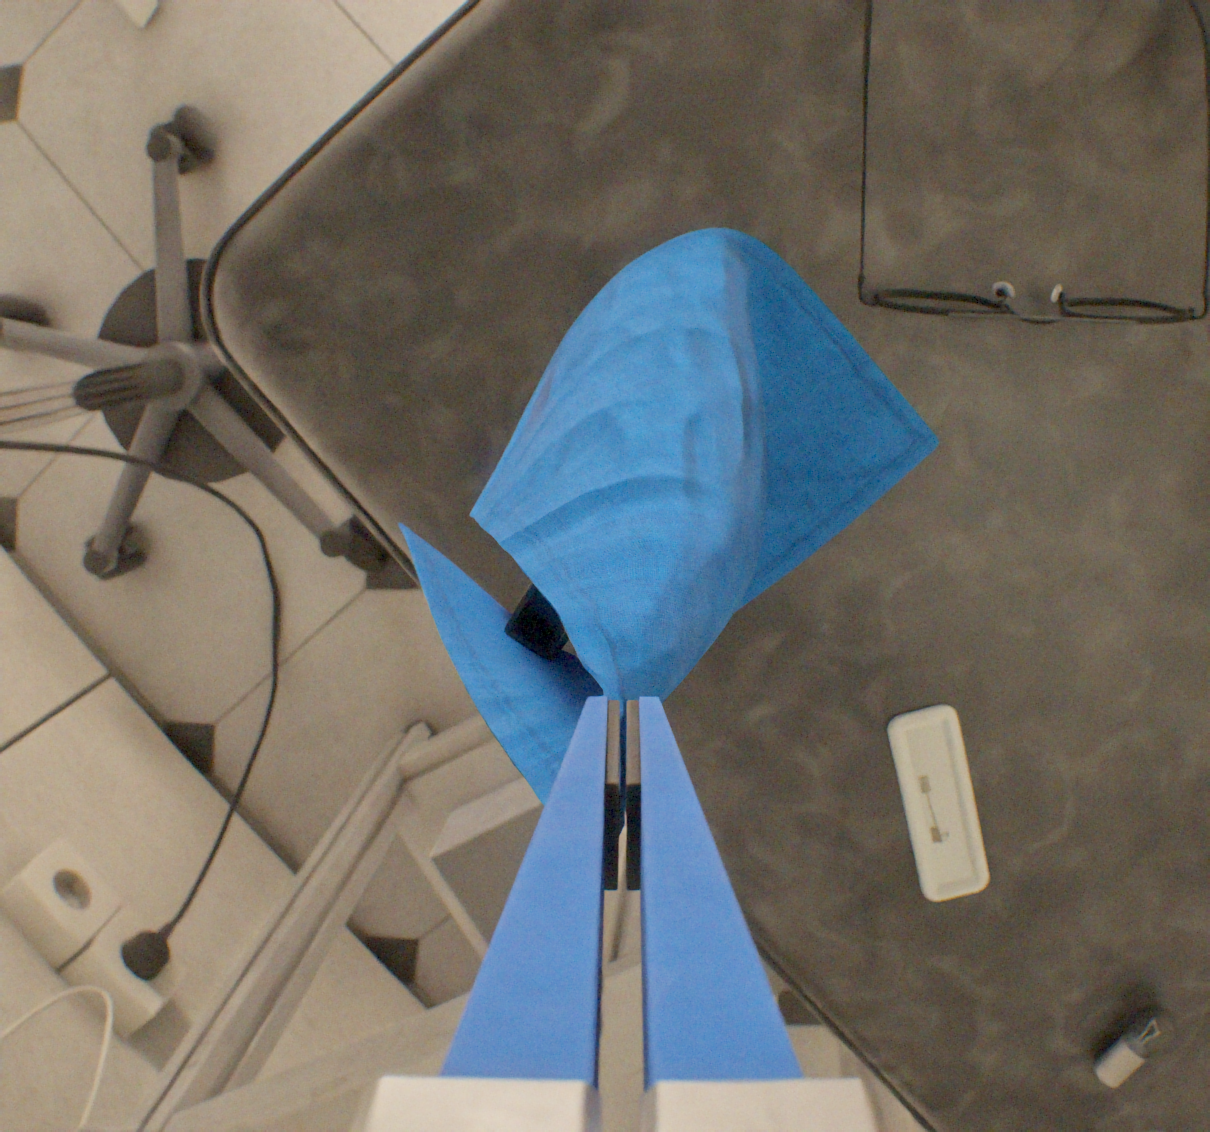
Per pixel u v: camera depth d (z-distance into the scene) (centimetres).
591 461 31.3
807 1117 9.3
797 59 46.6
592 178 48.4
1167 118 45.6
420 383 50.9
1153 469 48.7
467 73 48.0
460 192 49.0
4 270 124.1
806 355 48.9
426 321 50.2
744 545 30.7
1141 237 46.7
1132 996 54.2
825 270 48.2
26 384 84.8
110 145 120.3
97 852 110.5
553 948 12.6
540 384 45.2
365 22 115.6
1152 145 45.9
